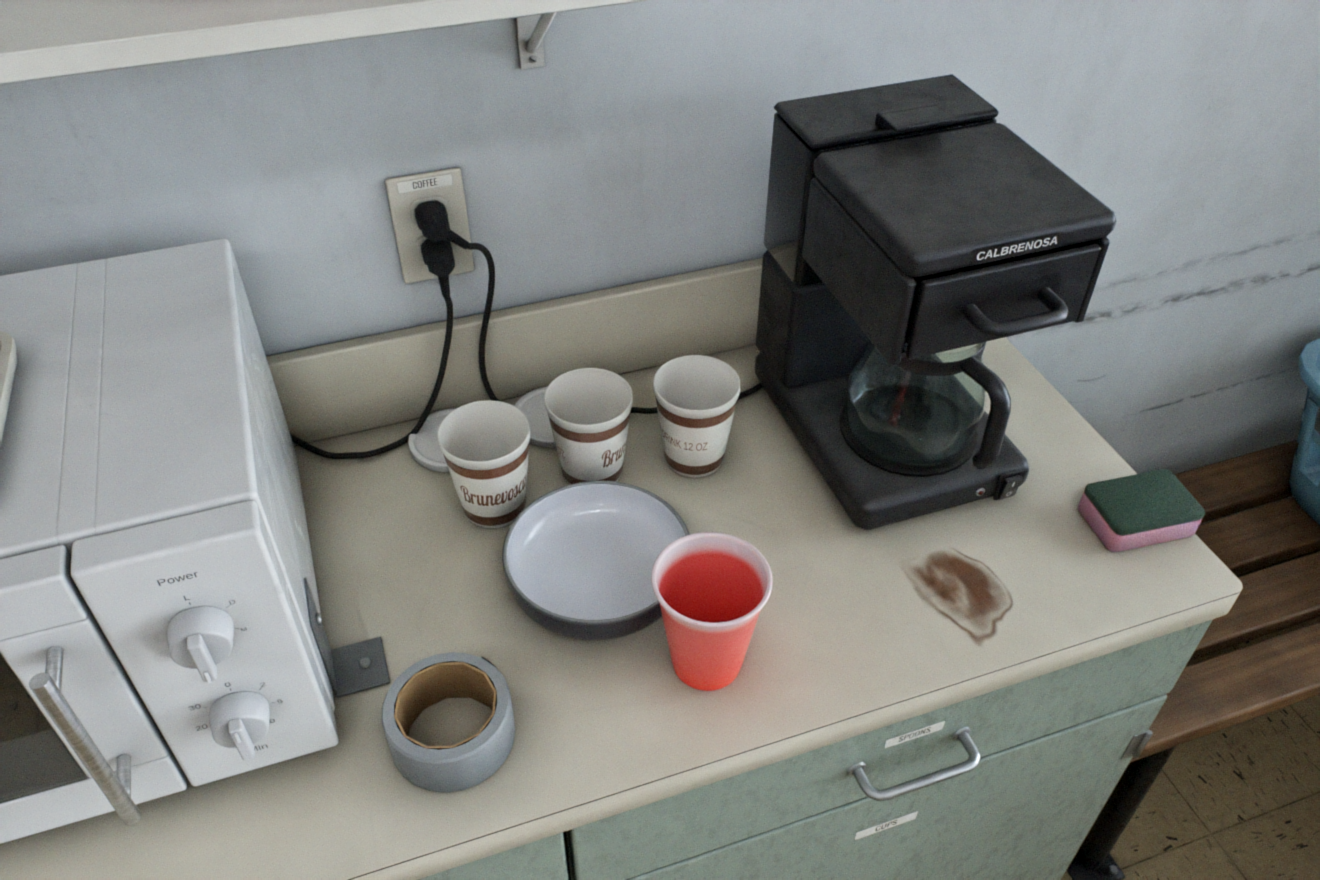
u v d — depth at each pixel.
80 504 0.680
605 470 1.044
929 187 0.875
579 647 0.929
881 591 0.976
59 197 0.885
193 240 0.948
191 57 0.671
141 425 0.735
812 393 1.110
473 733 0.866
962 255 0.816
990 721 1.005
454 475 0.983
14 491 0.688
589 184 1.047
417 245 1.018
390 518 1.039
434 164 0.978
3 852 0.791
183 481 0.695
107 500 0.683
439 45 0.909
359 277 1.028
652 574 0.841
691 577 0.896
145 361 0.786
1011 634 0.942
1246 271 1.496
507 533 0.968
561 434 1.010
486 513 1.009
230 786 0.831
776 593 0.974
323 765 0.845
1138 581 0.987
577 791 0.830
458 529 1.029
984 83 1.130
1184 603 0.968
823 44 1.034
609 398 1.063
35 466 0.705
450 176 0.985
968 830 1.172
